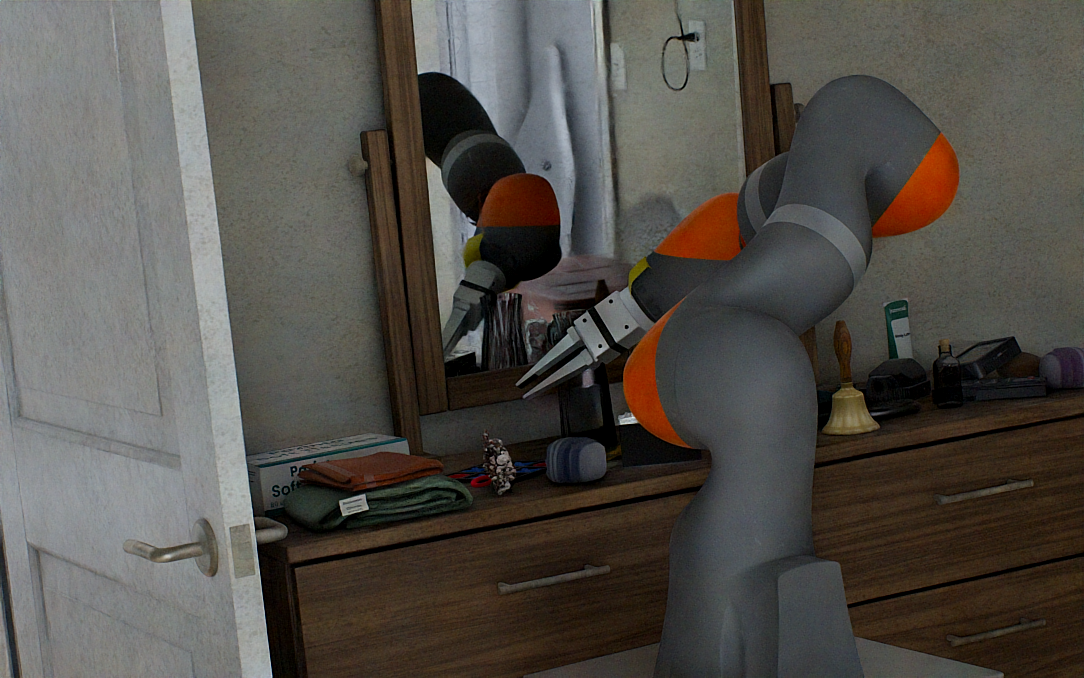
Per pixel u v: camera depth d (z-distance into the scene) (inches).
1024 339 162.28
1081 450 140.51
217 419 101.46
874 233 123.05
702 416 110.17
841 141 117.65
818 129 118.27
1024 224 161.86
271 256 139.66
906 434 134.88
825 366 155.78
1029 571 139.33
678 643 112.10
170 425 106.90
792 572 108.78
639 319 134.36
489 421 145.95
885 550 135.11
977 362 147.16
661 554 129.12
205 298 101.01
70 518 121.52
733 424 109.38
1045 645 140.05
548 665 126.57
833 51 154.98
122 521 114.03
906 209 120.26
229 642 103.20
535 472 132.59
